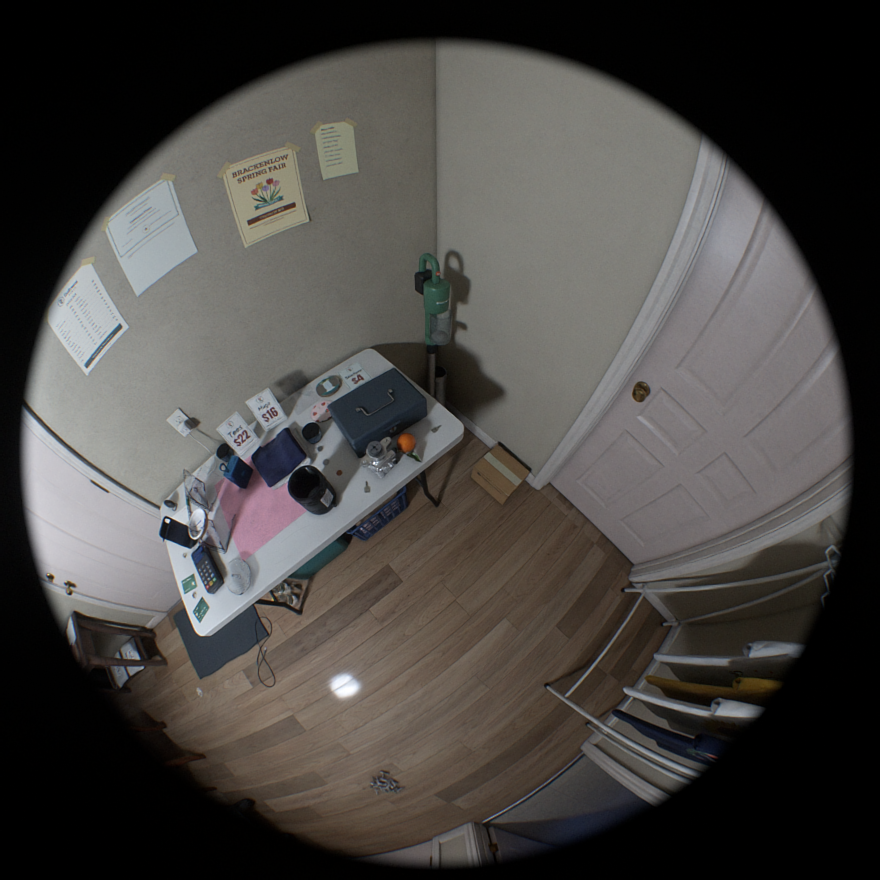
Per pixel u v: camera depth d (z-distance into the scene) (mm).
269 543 712
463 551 1414
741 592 565
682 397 648
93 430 380
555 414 1113
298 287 732
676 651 867
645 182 281
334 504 762
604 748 631
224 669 964
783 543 352
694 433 671
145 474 646
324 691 999
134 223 181
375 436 827
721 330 417
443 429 911
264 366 847
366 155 485
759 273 214
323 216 592
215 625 559
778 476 392
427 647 1158
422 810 565
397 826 459
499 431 1553
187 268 411
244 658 1032
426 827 463
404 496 1352
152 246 277
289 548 709
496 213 671
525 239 678
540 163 430
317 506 705
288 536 727
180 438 721
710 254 313
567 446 1155
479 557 1396
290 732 820
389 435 873
